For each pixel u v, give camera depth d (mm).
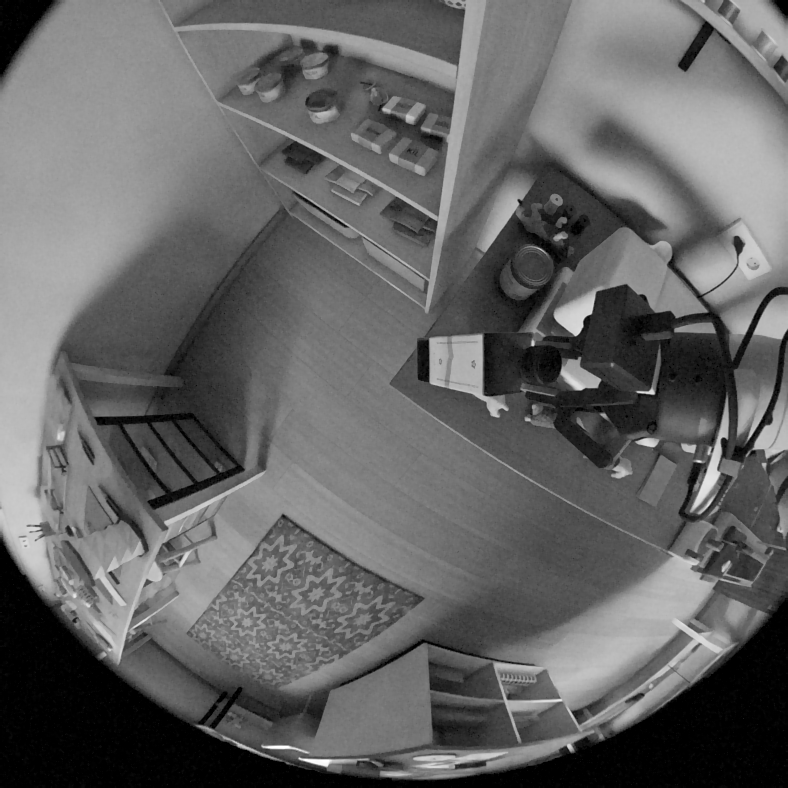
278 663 818
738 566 293
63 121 253
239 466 1159
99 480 446
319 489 1163
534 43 289
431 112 612
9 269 249
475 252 1336
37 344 421
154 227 780
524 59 306
